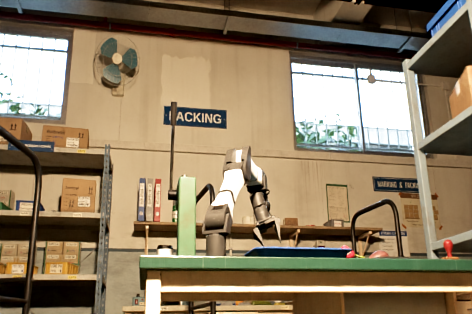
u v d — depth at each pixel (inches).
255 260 48.95
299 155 171.49
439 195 180.27
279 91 179.05
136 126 163.96
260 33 168.04
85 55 167.54
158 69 171.64
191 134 167.16
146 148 160.82
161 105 167.97
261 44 179.91
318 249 52.63
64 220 142.83
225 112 171.87
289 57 186.47
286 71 182.11
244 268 48.51
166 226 148.17
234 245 159.13
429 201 75.06
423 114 192.16
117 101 165.12
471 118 66.14
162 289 47.46
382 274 52.56
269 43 179.46
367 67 193.13
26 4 151.21
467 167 184.57
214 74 175.58
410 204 176.60
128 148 159.65
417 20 195.89
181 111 168.57
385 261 51.79
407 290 52.62
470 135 71.94
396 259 52.12
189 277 48.31
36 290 143.25
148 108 166.68
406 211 175.44
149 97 167.91
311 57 188.52
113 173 157.80
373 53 187.56
